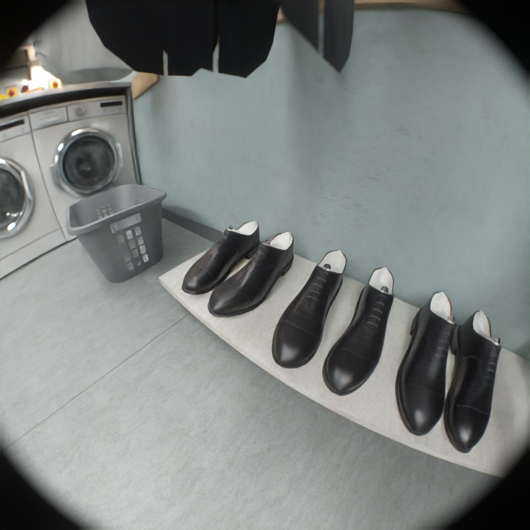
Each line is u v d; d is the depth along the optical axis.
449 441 0.144
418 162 0.288
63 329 0.399
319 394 0.259
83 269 0.657
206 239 0.884
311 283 0.364
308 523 0.132
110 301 0.529
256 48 0.164
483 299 0.283
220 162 0.626
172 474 0.193
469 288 0.304
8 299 0.424
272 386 0.366
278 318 0.394
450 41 0.115
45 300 0.475
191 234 0.925
